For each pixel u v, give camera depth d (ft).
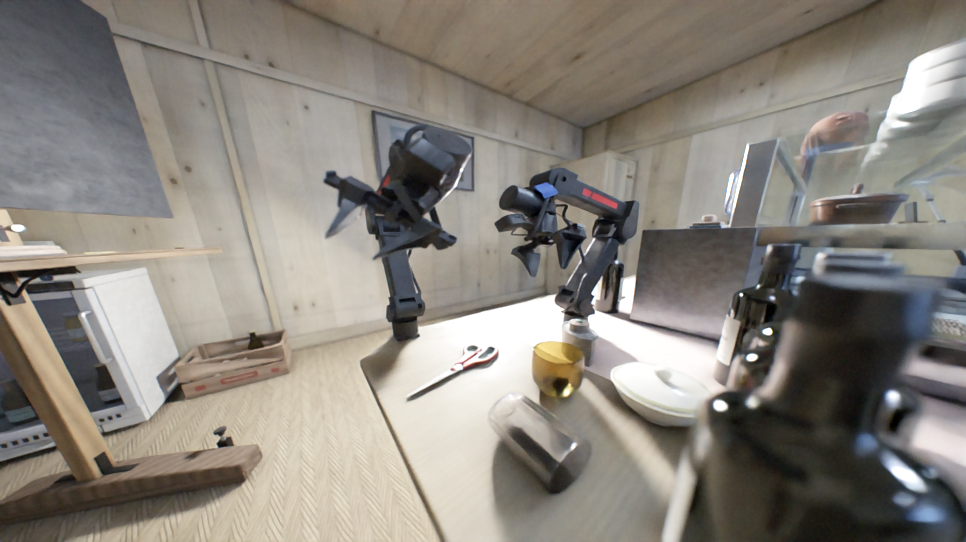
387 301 6.723
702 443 0.413
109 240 3.907
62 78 2.268
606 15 5.016
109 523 2.244
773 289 1.108
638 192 8.944
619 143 9.174
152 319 3.930
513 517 0.700
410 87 6.032
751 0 4.799
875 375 0.292
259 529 2.183
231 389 4.207
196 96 4.139
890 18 4.879
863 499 0.277
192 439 3.171
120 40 3.629
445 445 0.943
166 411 3.692
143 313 3.755
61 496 2.254
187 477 2.454
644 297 2.102
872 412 0.303
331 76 5.116
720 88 6.880
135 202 2.761
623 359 1.563
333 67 5.107
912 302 0.266
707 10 4.979
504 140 7.880
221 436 2.751
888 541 0.267
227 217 4.626
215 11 4.084
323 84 5.019
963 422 1.018
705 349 1.681
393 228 1.849
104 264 3.923
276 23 4.514
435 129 0.957
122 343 3.245
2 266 1.632
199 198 4.377
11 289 1.940
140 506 2.384
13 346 1.967
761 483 0.331
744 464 0.347
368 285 6.351
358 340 6.120
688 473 0.447
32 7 2.122
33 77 2.097
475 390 1.274
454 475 0.825
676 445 0.929
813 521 0.297
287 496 2.458
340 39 5.090
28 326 2.017
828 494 0.290
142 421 3.390
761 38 5.745
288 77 4.700
